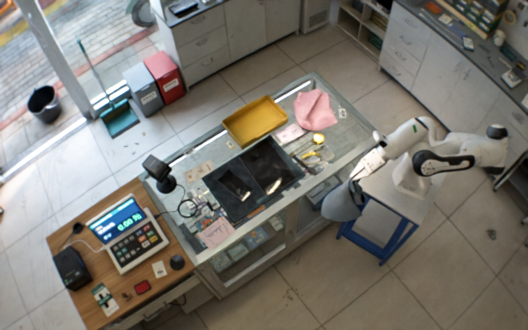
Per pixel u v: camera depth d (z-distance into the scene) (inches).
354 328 91.96
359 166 58.30
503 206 106.53
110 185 112.03
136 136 120.19
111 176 113.49
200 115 123.43
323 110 78.04
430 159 51.26
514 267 97.02
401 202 73.22
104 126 122.46
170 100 124.50
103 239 60.62
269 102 80.05
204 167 73.31
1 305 92.09
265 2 116.13
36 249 101.65
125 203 59.67
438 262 99.40
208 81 130.17
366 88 127.93
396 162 77.39
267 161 73.26
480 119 100.91
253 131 76.77
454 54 96.19
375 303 94.90
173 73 116.08
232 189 70.54
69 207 108.51
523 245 100.07
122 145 118.71
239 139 75.94
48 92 124.35
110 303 60.75
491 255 99.36
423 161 51.45
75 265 59.83
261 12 118.71
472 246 101.08
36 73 137.03
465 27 97.01
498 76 88.20
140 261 63.81
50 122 123.51
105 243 61.31
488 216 105.21
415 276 97.87
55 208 108.31
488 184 110.27
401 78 122.63
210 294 95.04
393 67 122.89
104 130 121.69
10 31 154.05
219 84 129.40
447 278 97.05
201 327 92.60
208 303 95.70
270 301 95.94
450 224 104.58
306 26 136.40
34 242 102.72
